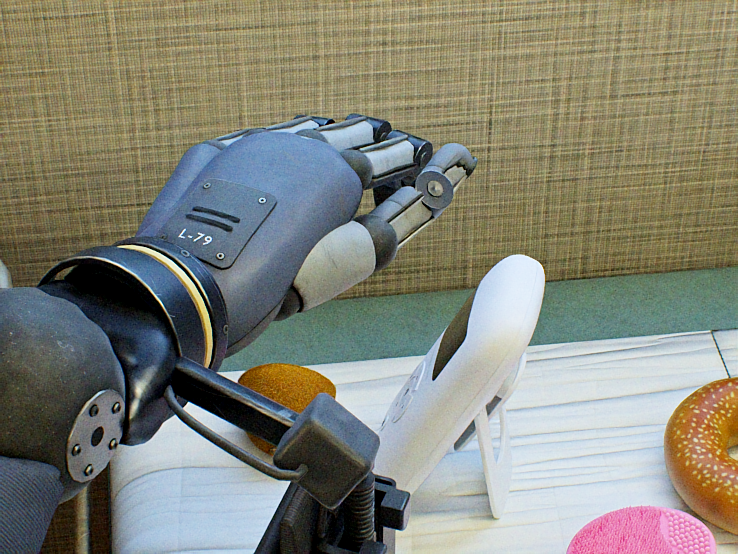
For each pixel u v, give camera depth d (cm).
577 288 109.7
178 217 69.3
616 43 108.9
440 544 93.7
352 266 70.7
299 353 105.1
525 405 101.5
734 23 109.1
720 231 118.9
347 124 75.9
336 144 74.2
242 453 58.4
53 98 106.1
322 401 59.1
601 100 111.3
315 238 69.7
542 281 88.8
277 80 107.3
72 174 109.5
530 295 87.4
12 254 112.6
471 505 95.8
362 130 76.4
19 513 56.9
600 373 103.5
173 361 62.6
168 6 103.4
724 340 105.6
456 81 109.0
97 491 125.9
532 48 108.3
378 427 100.1
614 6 107.3
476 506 95.7
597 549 90.2
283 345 105.6
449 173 74.8
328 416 58.6
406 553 93.3
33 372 57.5
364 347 105.5
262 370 96.5
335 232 70.4
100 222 112.0
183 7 103.5
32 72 104.8
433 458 91.1
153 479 97.1
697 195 116.8
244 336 67.8
